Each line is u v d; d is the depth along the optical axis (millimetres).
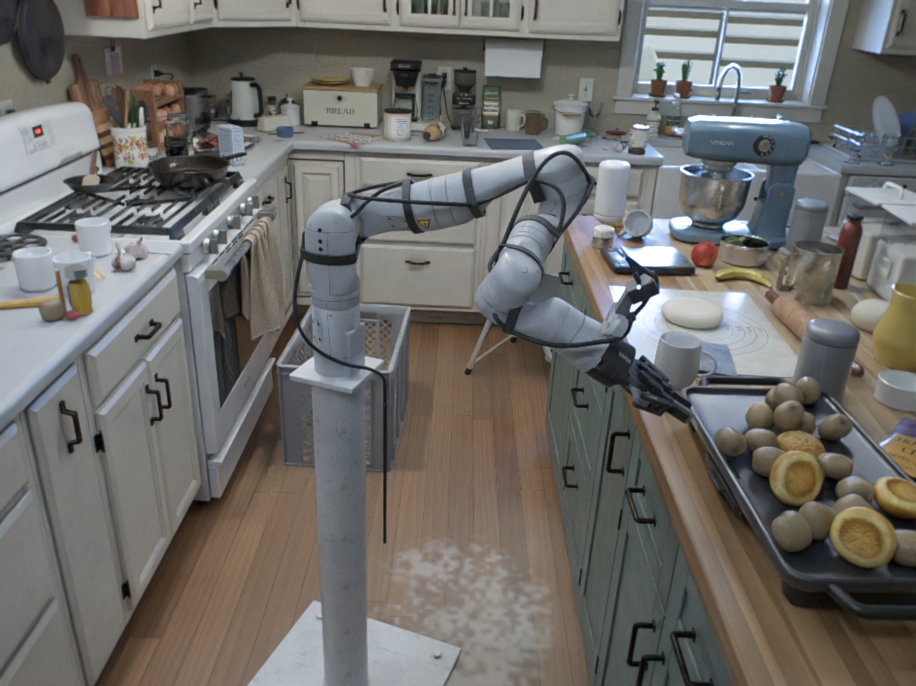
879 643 944
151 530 2069
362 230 1461
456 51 3963
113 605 1847
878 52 3680
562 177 1319
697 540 1106
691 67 4005
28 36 2422
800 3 3961
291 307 3788
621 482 1627
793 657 918
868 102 4053
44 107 2514
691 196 2364
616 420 1729
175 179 2548
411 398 3286
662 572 1295
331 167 3614
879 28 3680
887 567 984
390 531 2492
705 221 2385
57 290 1806
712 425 1287
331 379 1508
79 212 2430
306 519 2529
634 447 1526
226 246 2477
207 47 3965
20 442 1441
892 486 1084
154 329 1934
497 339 3866
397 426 2979
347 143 3541
